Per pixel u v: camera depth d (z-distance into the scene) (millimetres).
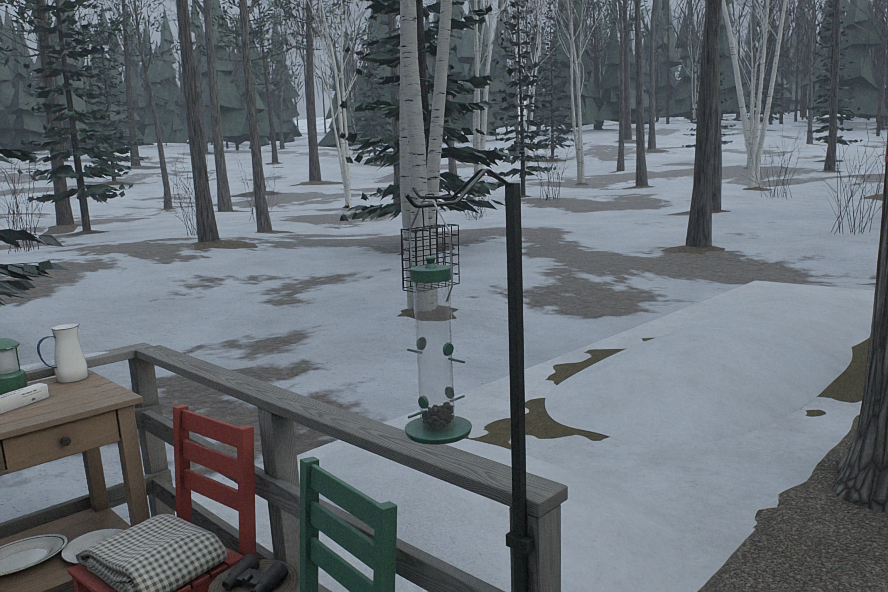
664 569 2767
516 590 1576
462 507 3053
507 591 2638
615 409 4471
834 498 3301
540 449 4079
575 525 2919
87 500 2962
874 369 3234
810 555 2832
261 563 2186
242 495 2229
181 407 2439
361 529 1988
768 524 3101
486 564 2757
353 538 1781
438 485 3234
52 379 2767
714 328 5615
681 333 5619
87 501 2963
